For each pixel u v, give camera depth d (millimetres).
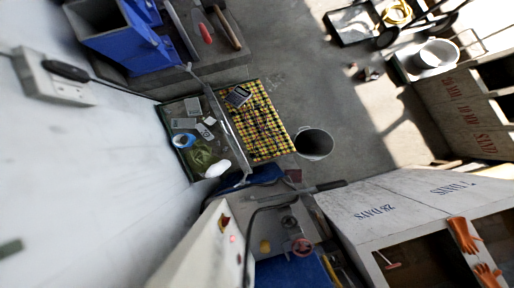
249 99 615
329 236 820
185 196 519
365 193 1072
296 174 904
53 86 270
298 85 1363
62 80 286
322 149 1017
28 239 189
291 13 1415
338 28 1403
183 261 222
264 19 1408
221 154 598
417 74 1271
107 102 400
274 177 534
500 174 959
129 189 343
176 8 504
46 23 346
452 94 1148
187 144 552
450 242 703
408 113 1353
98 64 408
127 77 485
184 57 492
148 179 406
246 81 606
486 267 661
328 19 1368
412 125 1345
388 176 1226
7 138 212
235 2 1419
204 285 234
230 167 595
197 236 281
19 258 177
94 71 404
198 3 505
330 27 1390
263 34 1397
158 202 401
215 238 320
